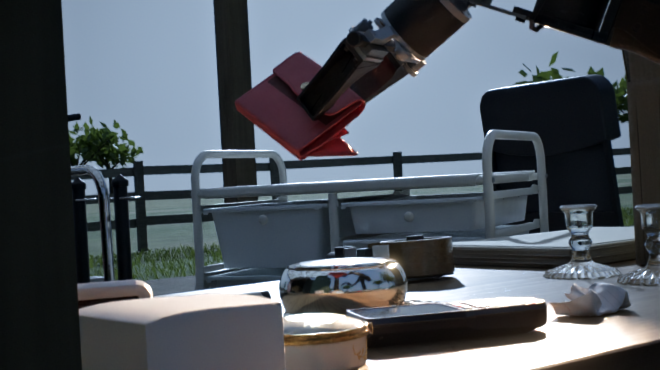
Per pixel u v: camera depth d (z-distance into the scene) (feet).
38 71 1.272
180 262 40.149
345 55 3.005
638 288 3.978
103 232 7.929
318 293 3.515
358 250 4.792
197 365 2.133
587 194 9.357
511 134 6.702
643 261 4.838
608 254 5.030
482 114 10.157
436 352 2.788
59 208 1.283
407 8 2.963
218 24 12.721
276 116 3.166
